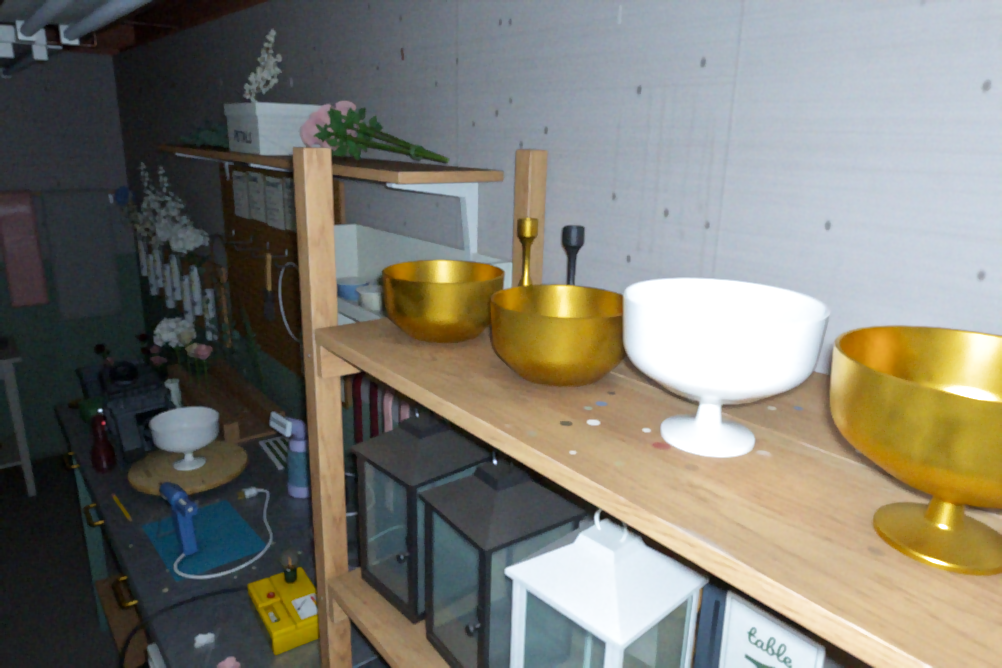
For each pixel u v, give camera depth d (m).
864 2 0.736
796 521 0.496
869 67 0.742
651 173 0.991
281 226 2.064
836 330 0.814
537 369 0.726
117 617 2.322
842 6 0.754
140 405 1.838
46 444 3.866
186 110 2.734
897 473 0.428
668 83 0.945
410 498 0.909
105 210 3.782
